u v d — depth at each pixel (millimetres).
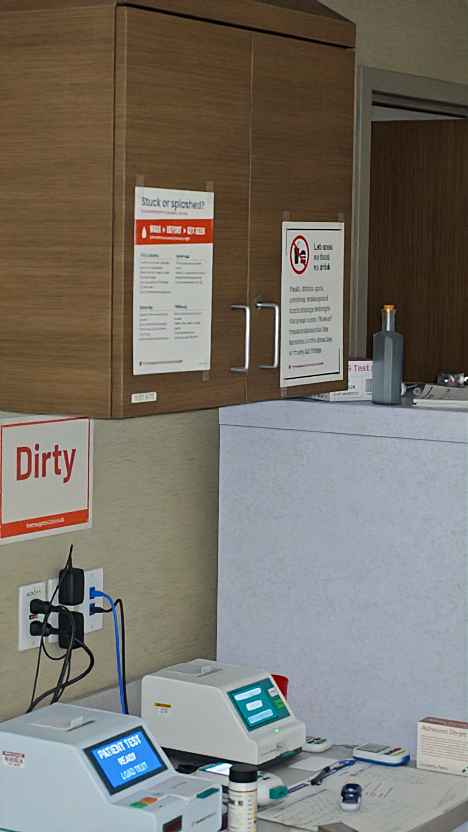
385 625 3490
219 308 3031
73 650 3434
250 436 3615
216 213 3006
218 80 2987
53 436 3341
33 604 3299
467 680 3410
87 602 3452
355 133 4228
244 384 3111
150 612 3641
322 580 3554
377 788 3240
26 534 3292
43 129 2855
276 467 3590
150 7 2823
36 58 2853
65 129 2833
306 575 3571
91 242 2822
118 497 3526
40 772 2820
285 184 3185
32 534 3306
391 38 4349
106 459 3486
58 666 3397
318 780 3254
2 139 2897
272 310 3173
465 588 3399
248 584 3641
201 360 2993
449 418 3393
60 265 2855
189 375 2968
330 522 3536
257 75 3086
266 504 3607
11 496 3250
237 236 3064
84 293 2835
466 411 3393
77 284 2841
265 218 3136
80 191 2826
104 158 2799
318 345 3313
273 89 3132
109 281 2810
